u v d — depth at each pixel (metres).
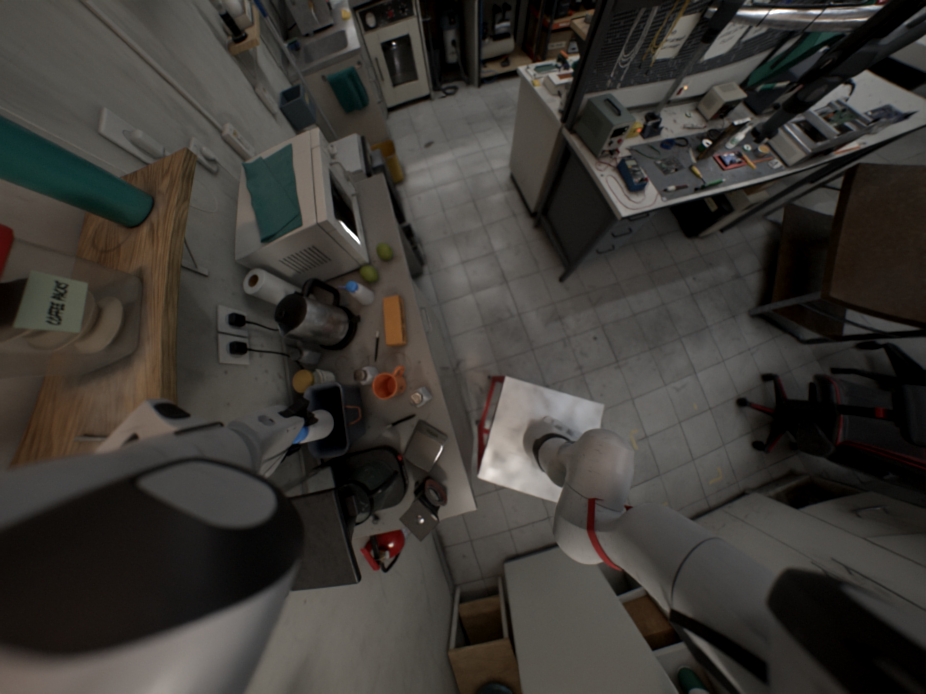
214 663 0.065
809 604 0.094
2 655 0.052
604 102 0.812
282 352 0.694
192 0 0.640
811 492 1.137
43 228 0.273
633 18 0.619
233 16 0.712
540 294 1.643
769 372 1.378
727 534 1.025
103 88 0.376
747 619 0.136
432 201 1.888
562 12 1.707
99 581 0.058
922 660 0.080
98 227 0.294
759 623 0.133
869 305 1.011
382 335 0.735
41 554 0.060
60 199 0.234
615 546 0.252
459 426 0.960
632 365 1.489
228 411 0.465
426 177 1.949
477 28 1.662
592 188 1.045
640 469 1.354
